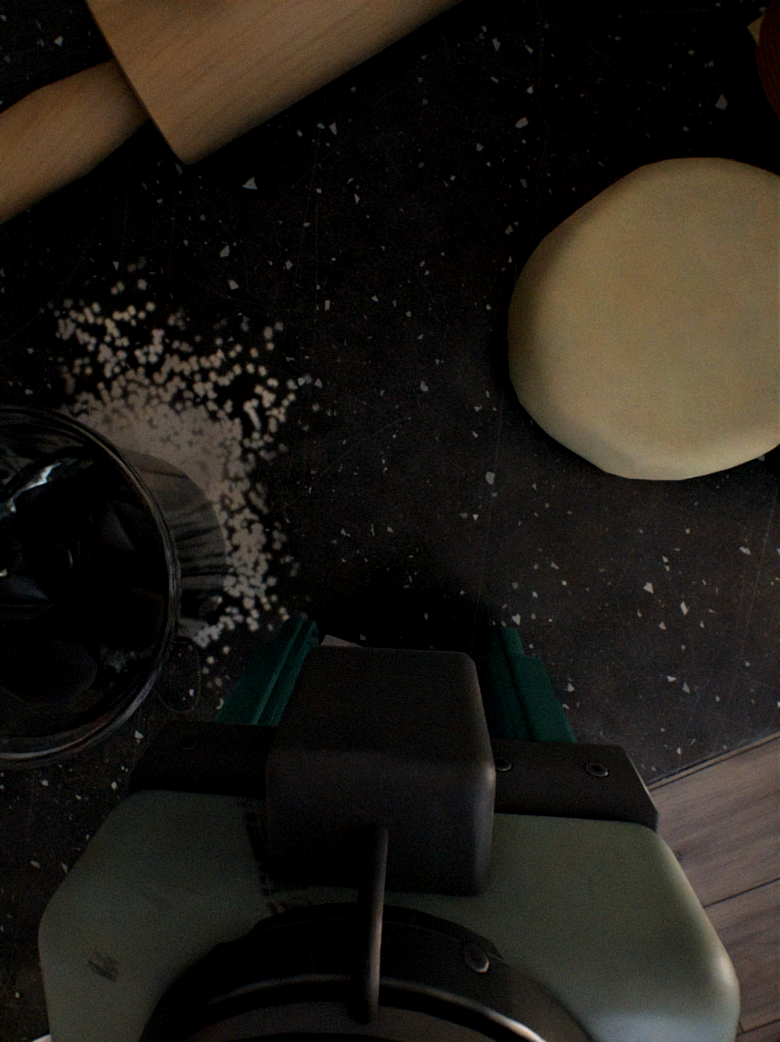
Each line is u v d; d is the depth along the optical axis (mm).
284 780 79
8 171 190
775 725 213
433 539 219
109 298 225
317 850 81
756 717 213
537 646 218
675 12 207
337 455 221
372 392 219
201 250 222
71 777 233
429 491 219
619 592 215
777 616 212
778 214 165
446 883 81
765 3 205
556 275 170
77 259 226
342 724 86
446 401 217
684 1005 72
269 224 220
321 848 81
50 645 180
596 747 117
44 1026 237
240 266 221
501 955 75
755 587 212
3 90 225
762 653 212
